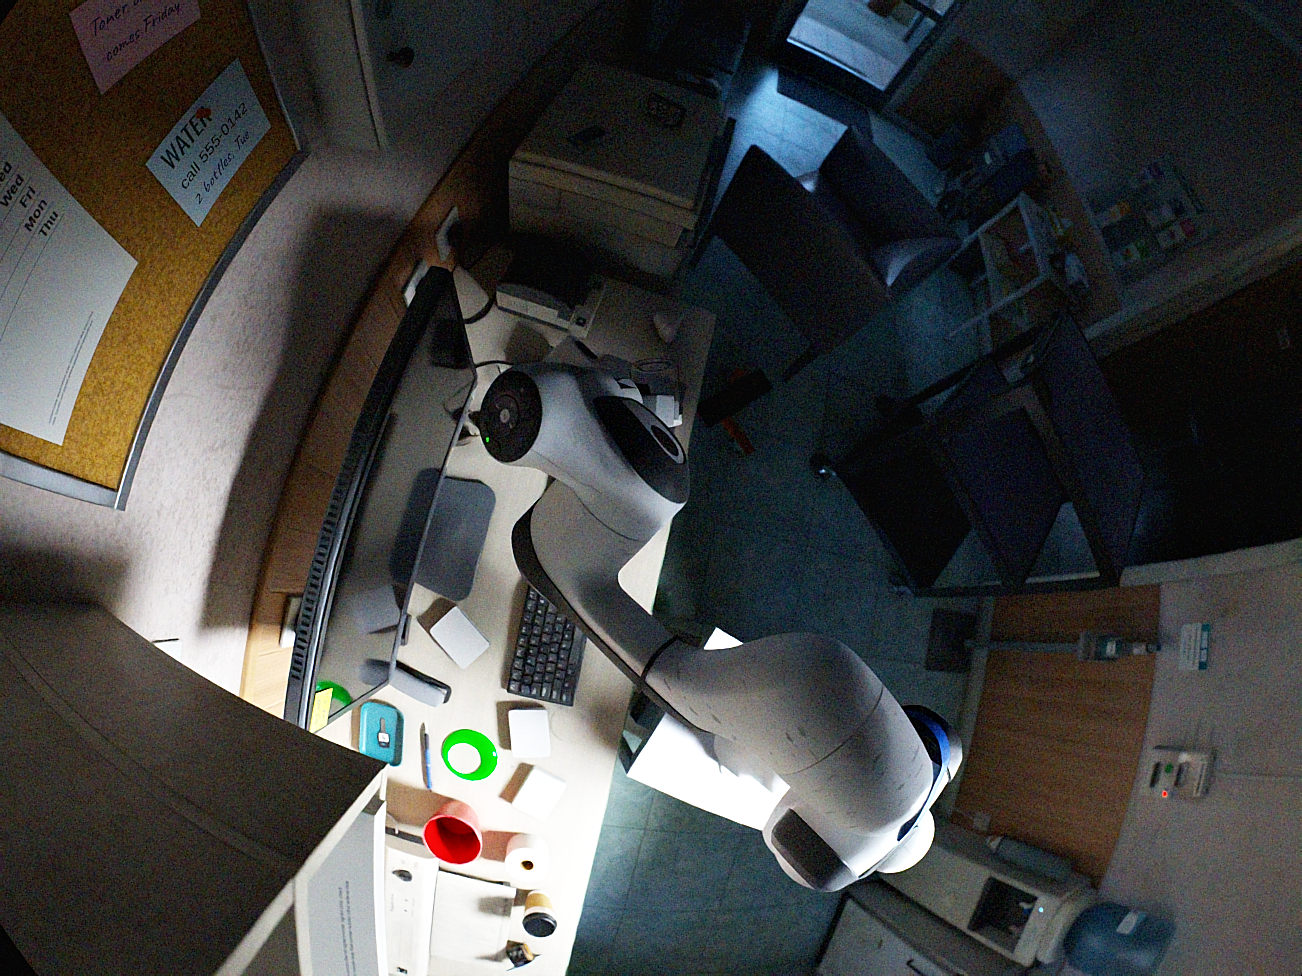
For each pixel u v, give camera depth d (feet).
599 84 2.799
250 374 1.271
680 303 3.386
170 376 0.815
